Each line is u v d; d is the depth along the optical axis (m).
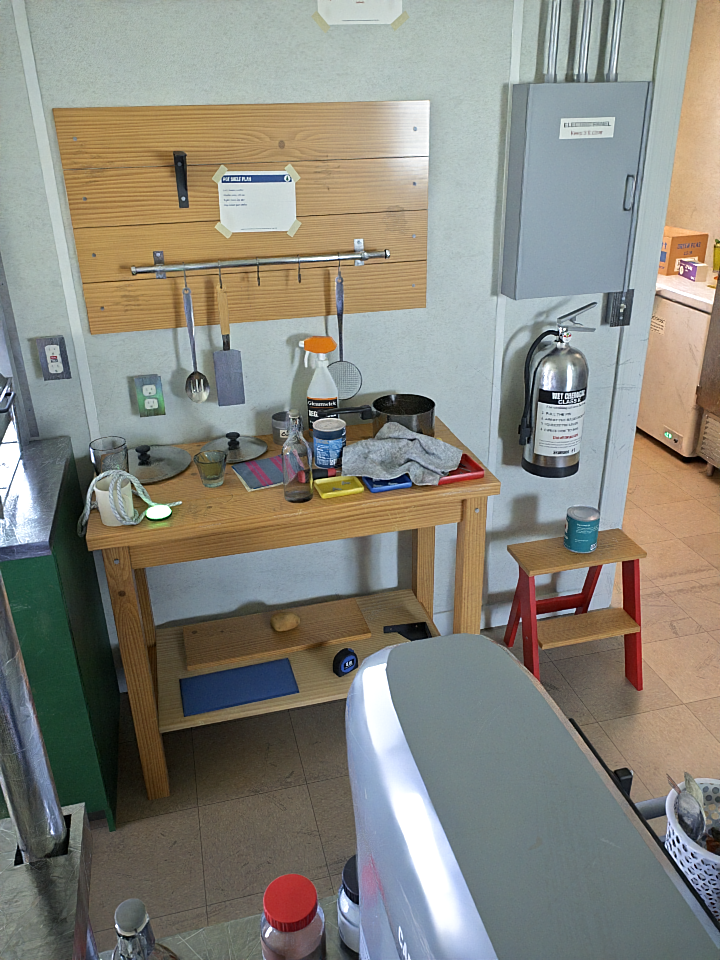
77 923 0.383
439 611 2.781
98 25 1.812
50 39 1.801
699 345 3.837
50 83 1.836
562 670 2.631
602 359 2.518
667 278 4.218
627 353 2.513
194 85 1.911
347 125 2.017
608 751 2.299
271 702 2.155
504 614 2.846
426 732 0.487
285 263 2.060
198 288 2.093
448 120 2.093
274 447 2.225
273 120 1.968
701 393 3.783
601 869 0.397
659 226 2.357
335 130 2.014
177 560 1.903
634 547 2.458
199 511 1.879
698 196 4.664
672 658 2.676
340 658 2.229
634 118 2.115
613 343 2.503
